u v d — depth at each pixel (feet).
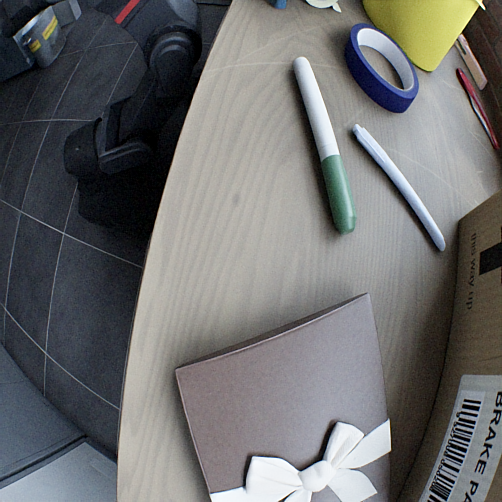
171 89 1.837
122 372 2.987
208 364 0.494
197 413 0.474
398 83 0.746
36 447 1.590
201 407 0.477
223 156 0.662
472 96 0.775
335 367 0.494
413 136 0.701
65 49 4.179
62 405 2.809
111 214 2.789
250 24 0.766
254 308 0.595
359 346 0.502
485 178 0.702
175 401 0.552
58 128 3.679
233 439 0.465
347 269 0.614
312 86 0.648
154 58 1.543
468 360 0.431
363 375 0.490
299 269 0.613
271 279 0.608
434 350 0.572
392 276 0.612
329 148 0.612
